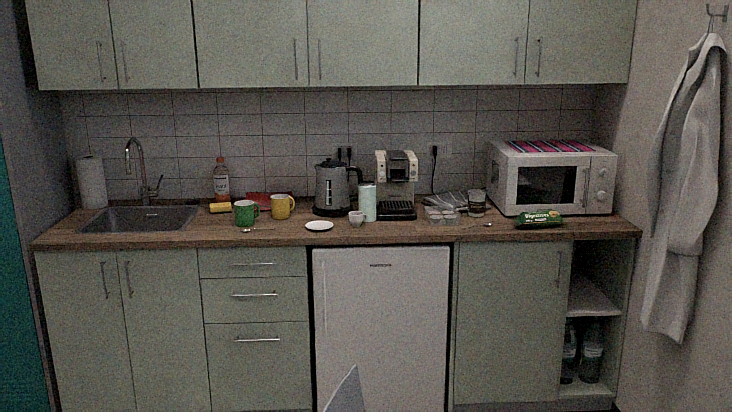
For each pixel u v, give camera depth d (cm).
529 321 256.0
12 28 237.9
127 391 257.4
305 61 245.5
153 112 280.7
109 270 241.4
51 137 268.3
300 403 262.7
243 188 293.0
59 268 240.3
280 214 259.7
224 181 280.8
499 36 245.9
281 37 242.4
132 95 278.1
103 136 282.9
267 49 243.5
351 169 265.5
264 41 242.6
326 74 247.3
